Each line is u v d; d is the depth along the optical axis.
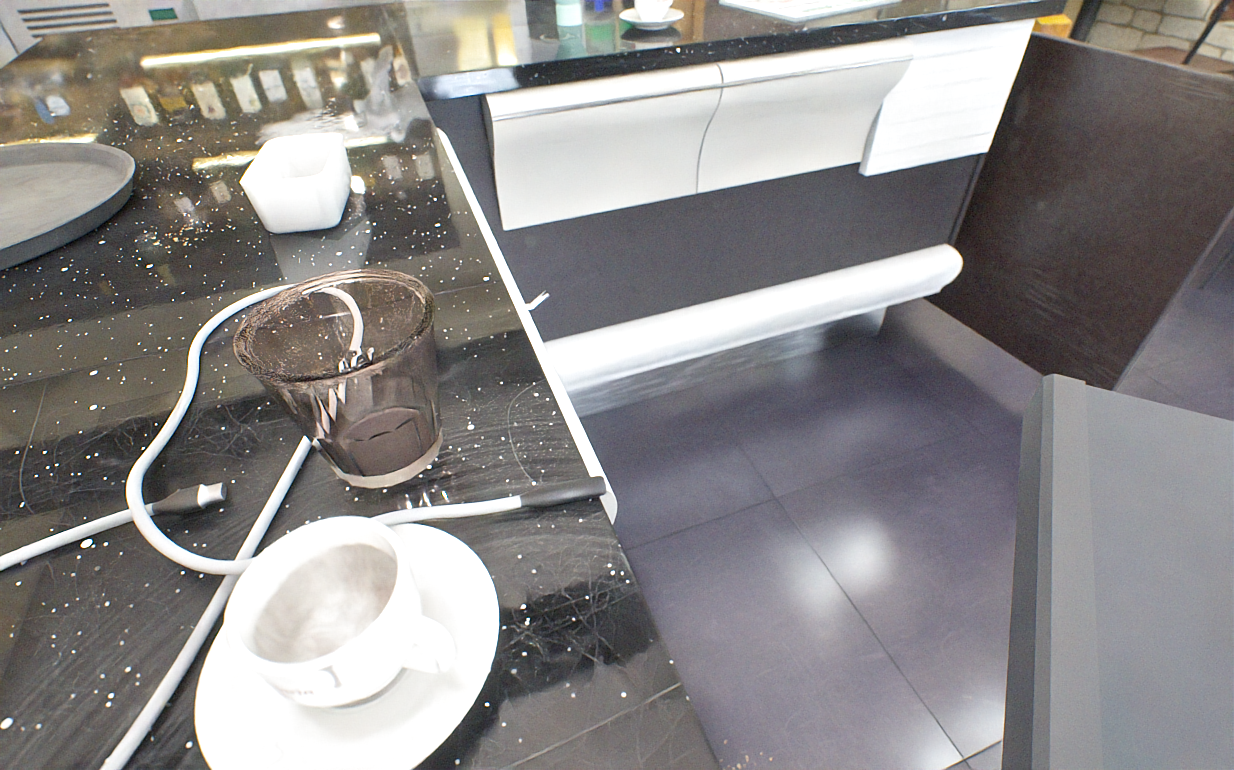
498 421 0.367
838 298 1.537
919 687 1.142
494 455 0.346
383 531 0.239
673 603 1.278
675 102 1.058
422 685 0.245
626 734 0.237
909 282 1.597
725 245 1.392
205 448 0.355
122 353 0.424
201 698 0.233
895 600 1.273
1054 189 1.473
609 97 1.010
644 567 1.343
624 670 0.255
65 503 0.327
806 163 1.322
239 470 0.342
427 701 0.238
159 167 0.673
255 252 0.527
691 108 1.083
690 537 1.398
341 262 0.511
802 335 1.824
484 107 1.008
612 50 1.002
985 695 1.129
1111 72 1.298
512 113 0.969
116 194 0.581
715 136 1.187
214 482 0.336
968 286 1.767
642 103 1.036
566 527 0.309
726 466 1.553
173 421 0.364
